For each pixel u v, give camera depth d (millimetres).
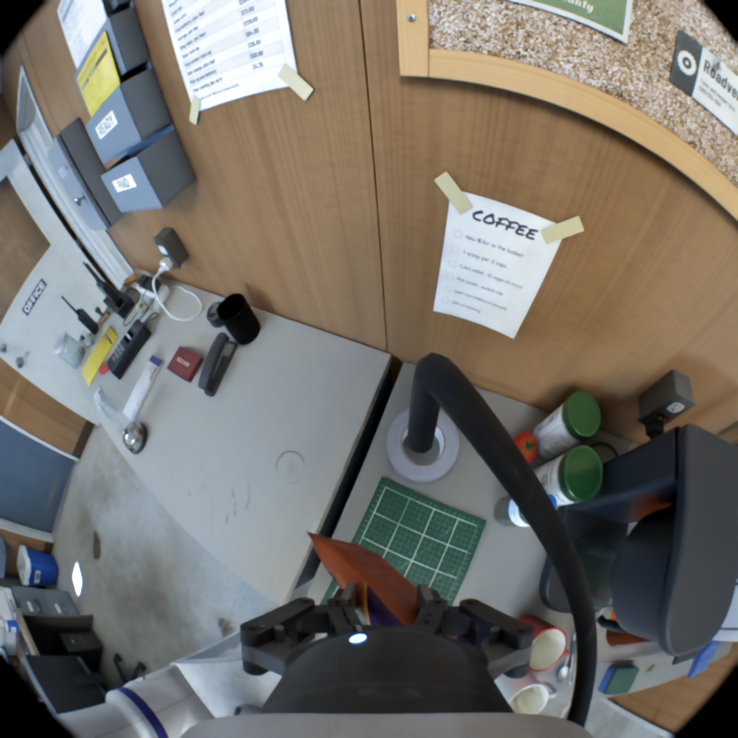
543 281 312
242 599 1029
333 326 638
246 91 239
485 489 470
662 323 239
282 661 68
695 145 80
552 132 174
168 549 1138
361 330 602
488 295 373
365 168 297
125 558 1062
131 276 889
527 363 450
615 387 376
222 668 374
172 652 780
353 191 332
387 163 281
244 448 535
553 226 246
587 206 209
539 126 176
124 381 648
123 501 1267
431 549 424
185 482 498
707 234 126
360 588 163
